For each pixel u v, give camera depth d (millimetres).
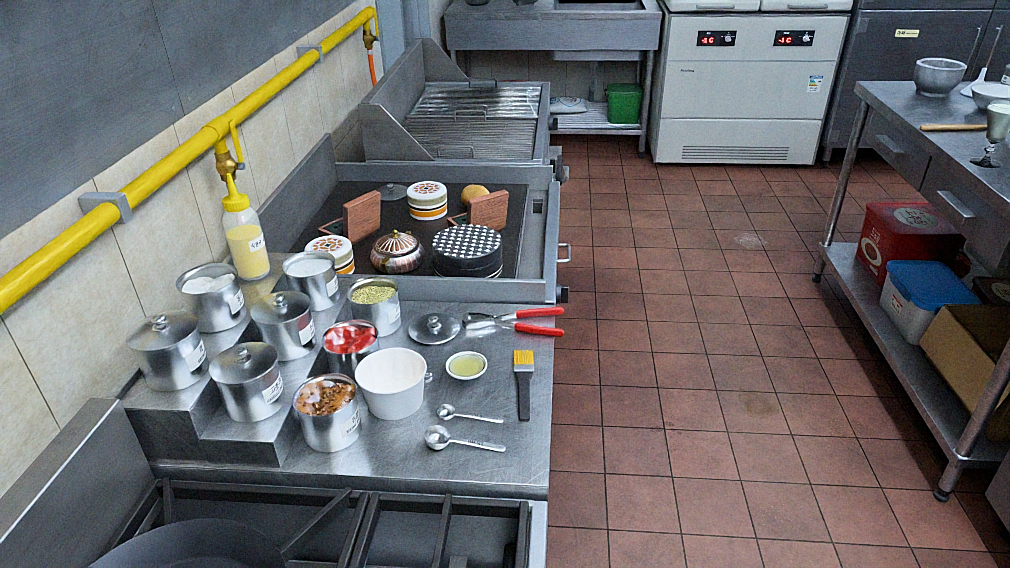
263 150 1619
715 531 1830
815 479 1974
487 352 1216
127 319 1127
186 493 982
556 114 4269
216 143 1314
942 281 2233
